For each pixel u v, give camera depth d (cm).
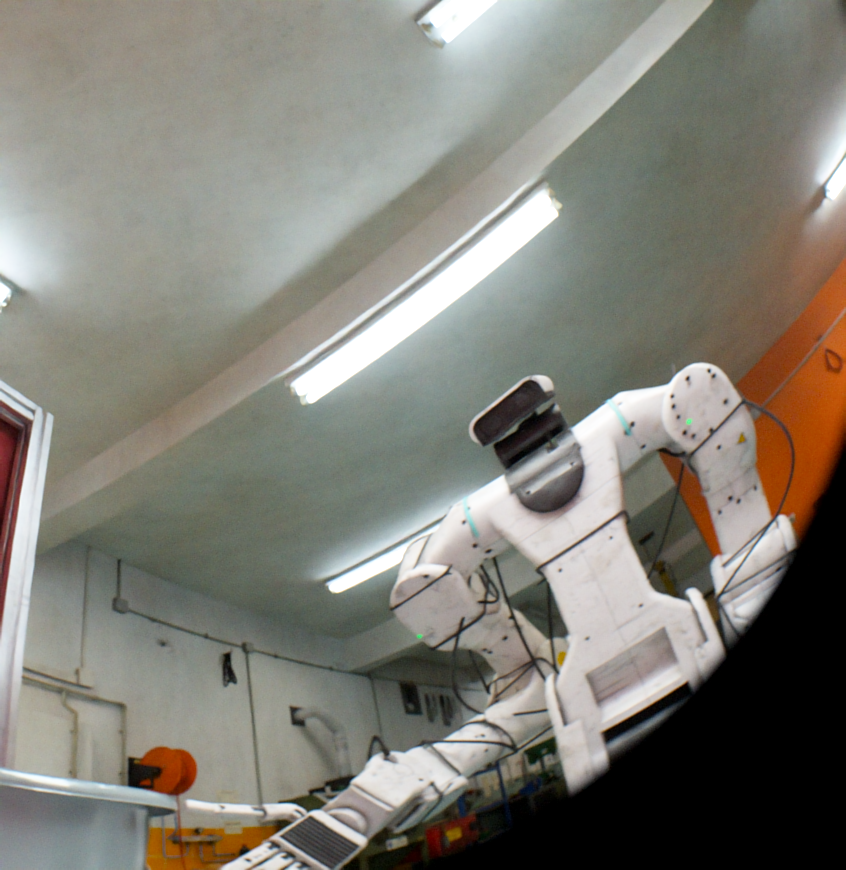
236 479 305.2
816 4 178.3
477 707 494.2
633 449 61.1
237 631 366.6
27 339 255.0
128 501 277.9
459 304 254.8
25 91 204.1
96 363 262.2
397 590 70.8
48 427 104.1
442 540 72.0
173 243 234.5
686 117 212.7
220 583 364.6
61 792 23.3
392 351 265.7
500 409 76.8
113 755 227.7
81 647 274.5
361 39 198.7
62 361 261.3
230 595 374.9
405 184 225.5
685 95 207.5
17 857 19.1
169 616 336.8
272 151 217.8
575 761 35.9
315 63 202.7
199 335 256.2
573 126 197.8
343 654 423.6
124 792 25.5
